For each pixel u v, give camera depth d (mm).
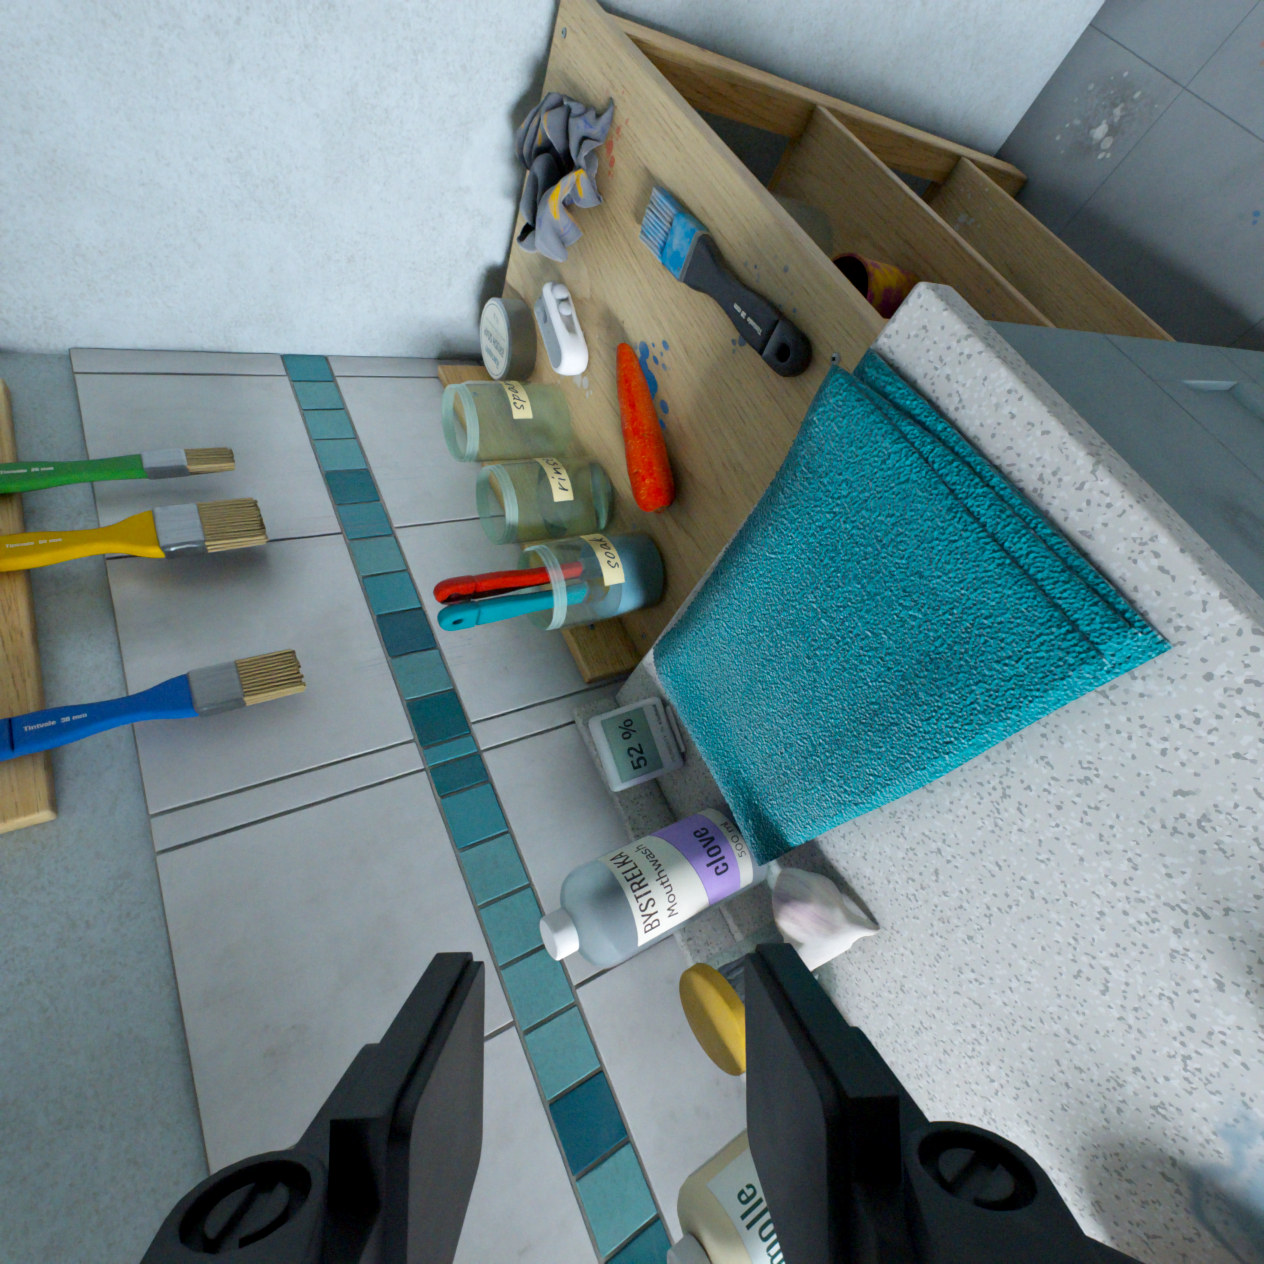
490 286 812
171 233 617
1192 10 792
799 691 407
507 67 624
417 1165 63
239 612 575
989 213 860
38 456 594
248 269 673
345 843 506
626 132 534
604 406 651
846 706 377
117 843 460
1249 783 243
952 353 301
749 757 464
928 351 311
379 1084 64
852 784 383
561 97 568
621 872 449
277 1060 421
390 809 532
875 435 319
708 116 752
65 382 647
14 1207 355
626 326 591
